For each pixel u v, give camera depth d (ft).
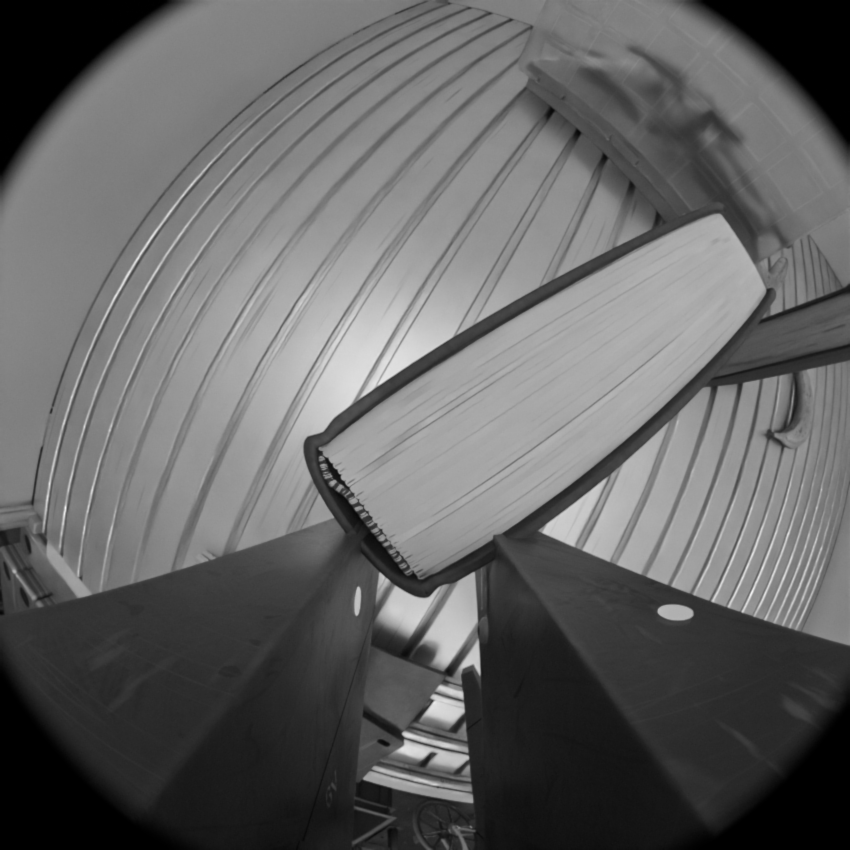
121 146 0.575
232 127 0.949
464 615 0.920
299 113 0.973
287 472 0.906
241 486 0.892
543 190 1.062
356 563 0.189
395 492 0.216
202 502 0.915
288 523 0.898
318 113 0.979
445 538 0.217
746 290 0.254
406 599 0.910
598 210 1.034
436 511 0.218
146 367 0.882
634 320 0.237
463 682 0.371
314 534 0.195
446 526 0.218
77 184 0.506
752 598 1.011
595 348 0.233
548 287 0.221
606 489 0.998
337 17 0.847
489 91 1.044
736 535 1.012
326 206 0.957
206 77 0.656
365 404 0.208
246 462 0.897
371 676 0.804
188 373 0.895
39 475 0.803
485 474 0.221
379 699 0.800
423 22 1.070
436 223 0.980
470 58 1.058
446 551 0.217
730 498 1.040
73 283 0.726
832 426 1.125
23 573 1.956
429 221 0.978
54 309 0.685
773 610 1.023
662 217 1.059
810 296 1.165
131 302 0.886
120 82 0.359
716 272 0.251
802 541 1.058
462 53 1.059
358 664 0.183
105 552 0.827
